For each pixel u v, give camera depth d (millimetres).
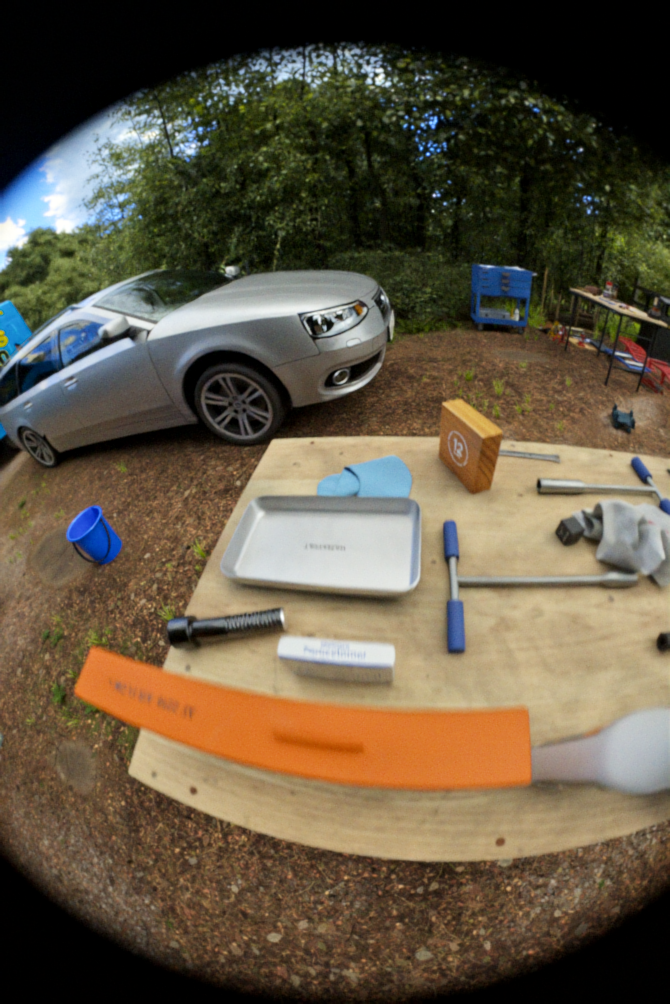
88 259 22927
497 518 414
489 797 201
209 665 318
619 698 230
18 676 1046
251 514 439
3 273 14569
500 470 480
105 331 1363
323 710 149
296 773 128
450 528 390
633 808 149
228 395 1950
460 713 140
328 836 194
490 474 430
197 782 229
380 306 1898
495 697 264
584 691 246
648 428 1895
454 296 3781
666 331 2749
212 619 325
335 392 1908
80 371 1717
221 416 1985
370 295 1770
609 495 416
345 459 539
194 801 215
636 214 2303
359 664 249
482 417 407
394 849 181
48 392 1854
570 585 330
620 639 271
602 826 150
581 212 3074
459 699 269
